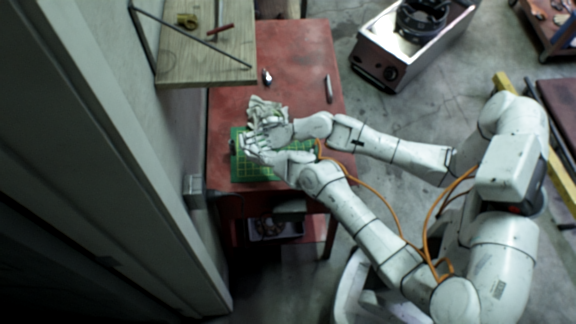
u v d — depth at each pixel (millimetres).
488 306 601
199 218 1174
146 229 792
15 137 480
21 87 404
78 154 525
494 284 609
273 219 1348
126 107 532
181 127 976
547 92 2522
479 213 747
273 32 1613
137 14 642
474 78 2690
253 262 2010
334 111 1414
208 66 758
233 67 758
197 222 1136
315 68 1517
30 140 488
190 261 1022
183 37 796
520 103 804
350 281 1659
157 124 751
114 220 738
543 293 1968
